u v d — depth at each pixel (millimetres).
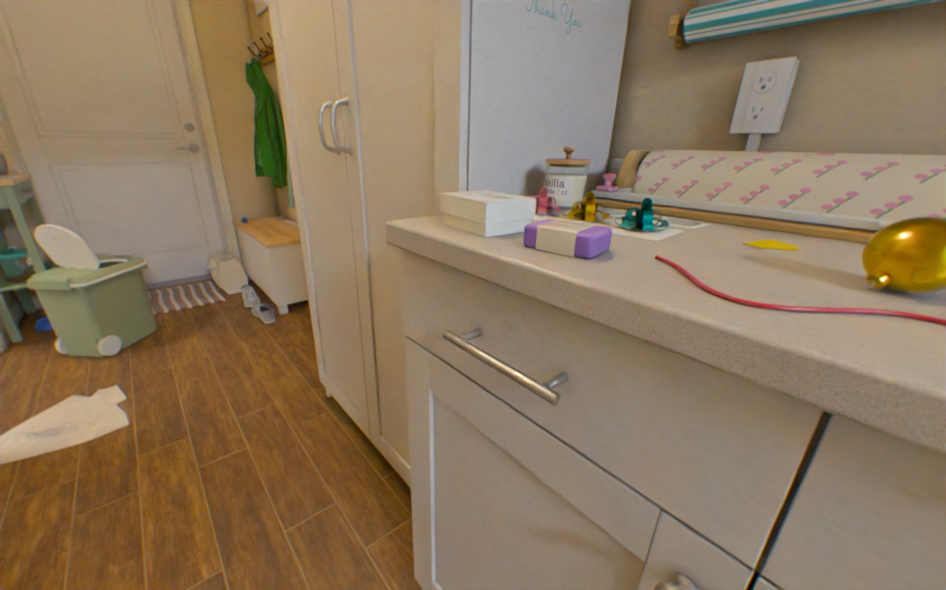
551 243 403
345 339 1285
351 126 907
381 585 949
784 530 270
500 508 554
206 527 1084
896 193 500
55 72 2287
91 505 1144
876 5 538
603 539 414
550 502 467
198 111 2707
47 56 2250
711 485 303
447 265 467
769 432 264
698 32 696
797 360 223
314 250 1326
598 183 924
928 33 543
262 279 2569
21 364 1847
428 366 607
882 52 578
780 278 339
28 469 1264
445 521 702
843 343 226
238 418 1512
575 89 775
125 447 1361
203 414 1531
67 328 1858
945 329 247
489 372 490
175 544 1037
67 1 2238
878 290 314
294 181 1302
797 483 275
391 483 1234
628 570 397
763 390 261
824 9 572
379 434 1217
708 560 319
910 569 224
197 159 2836
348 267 1109
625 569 400
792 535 267
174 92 2648
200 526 1087
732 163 640
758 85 669
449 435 620
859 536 239
